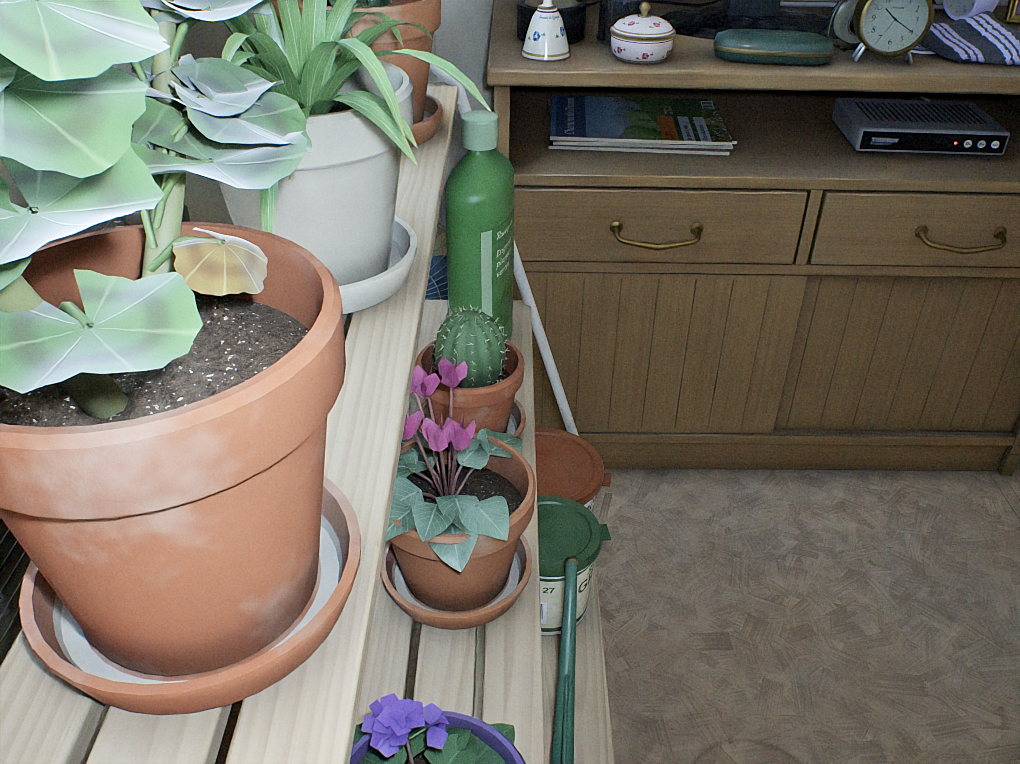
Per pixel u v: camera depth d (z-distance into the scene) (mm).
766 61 1200
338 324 264
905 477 1609
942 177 1299
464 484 637
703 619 1340
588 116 1438
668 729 1186
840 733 1183
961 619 1342
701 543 1469
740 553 1452
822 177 1292
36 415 257
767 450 1596
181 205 288
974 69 1206
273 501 266
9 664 306
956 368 1496
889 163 1341
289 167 265
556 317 1429
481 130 776
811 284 1406
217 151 278
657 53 1185
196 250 264
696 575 1412
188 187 1212
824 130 1457
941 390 1523
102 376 245
